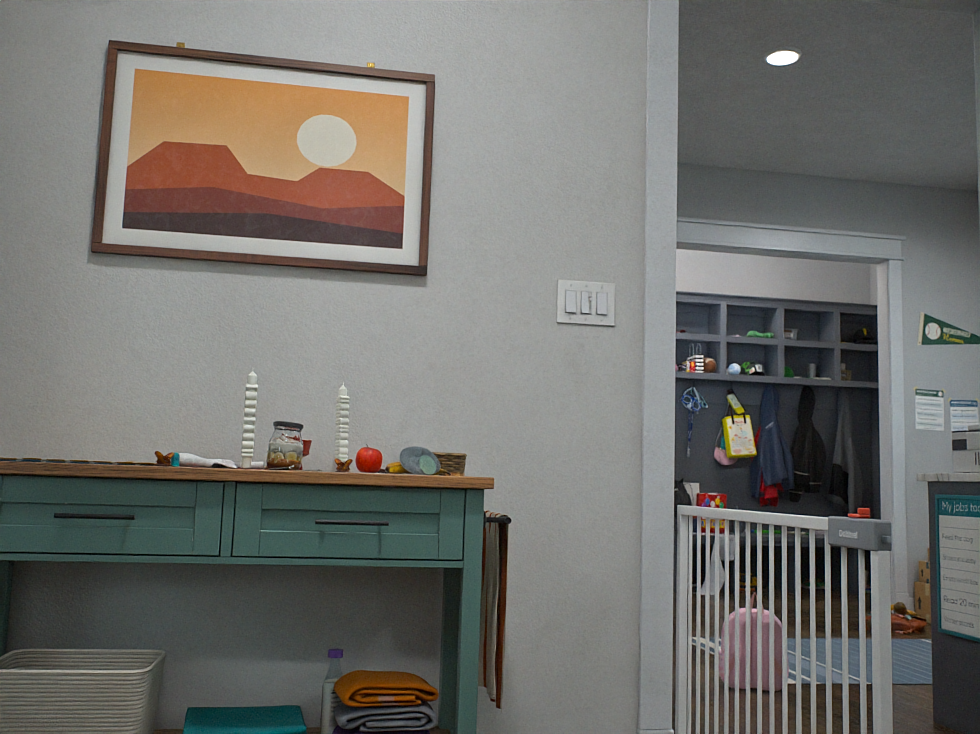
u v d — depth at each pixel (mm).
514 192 2711
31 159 2485
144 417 2463
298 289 2571
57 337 2447
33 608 2366
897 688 4087
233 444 2496
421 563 2187
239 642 2443
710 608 6591
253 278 2553
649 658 2609
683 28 4559
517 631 2573
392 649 2509
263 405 2520
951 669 3425
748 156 6284
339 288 2591
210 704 2414
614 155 2778
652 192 2765
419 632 2526
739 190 6511
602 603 2623
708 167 6489
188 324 2509
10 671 2050
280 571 2481
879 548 1700
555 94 2767
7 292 2438
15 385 2416
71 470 2053
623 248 2751
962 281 6741
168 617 2419
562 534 2625
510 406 2639
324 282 2586
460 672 2171
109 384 2457
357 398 2567
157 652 2329
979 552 3294
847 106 5417
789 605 6911
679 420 8315
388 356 2594
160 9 2590
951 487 3478
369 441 2559
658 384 2702
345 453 2448
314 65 2626
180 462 2181
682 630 2643
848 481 8366
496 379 2641
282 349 2546
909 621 5778
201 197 2541
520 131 2735
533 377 2660
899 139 5895
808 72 4993
